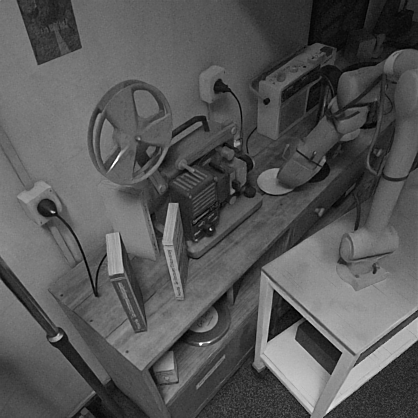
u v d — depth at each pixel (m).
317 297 0.956
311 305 0.945
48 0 0.684
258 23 1.118
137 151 0.710
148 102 0.971
